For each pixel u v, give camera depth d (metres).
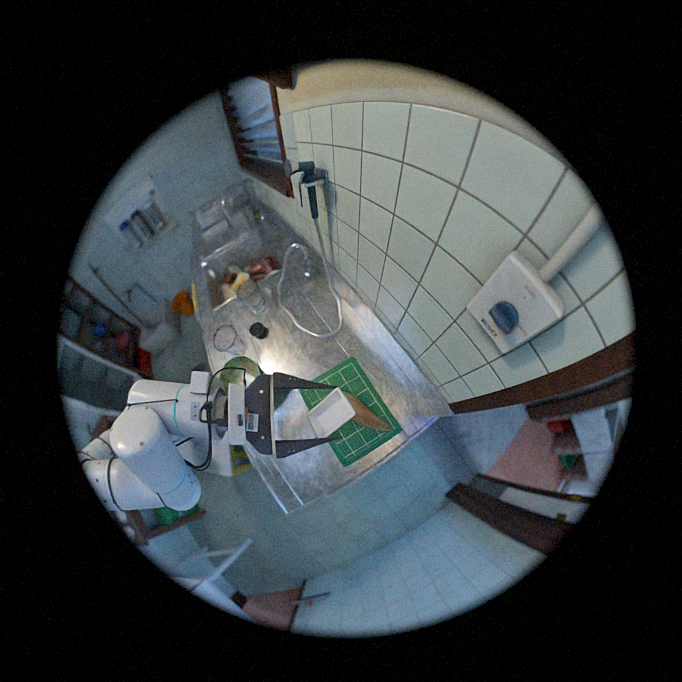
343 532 1.009
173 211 0.955
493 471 1.122
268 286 0.768
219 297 0.926
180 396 0.221
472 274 0.219
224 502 1.056
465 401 0.385
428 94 0.067
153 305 1.476
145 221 0.774
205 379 0.245
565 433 1.019
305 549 0.931
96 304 0.780
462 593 0.235
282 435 0.545
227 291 1.045
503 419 1.295
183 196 0.916
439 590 0.325
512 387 0.238
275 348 0.657
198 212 1.052
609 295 0.053
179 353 1.580
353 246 0.457
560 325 0.126
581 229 0.052
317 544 0.957
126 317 1.234
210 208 1.205
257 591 0.633
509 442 1.205
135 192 0.513
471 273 0.220
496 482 0.864
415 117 0.106
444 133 0.103
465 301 0.259
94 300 0.710
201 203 1.104
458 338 0.319
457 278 0.249
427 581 0.428
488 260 0.183
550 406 0.985
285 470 0.501
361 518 1.059
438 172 0.155
